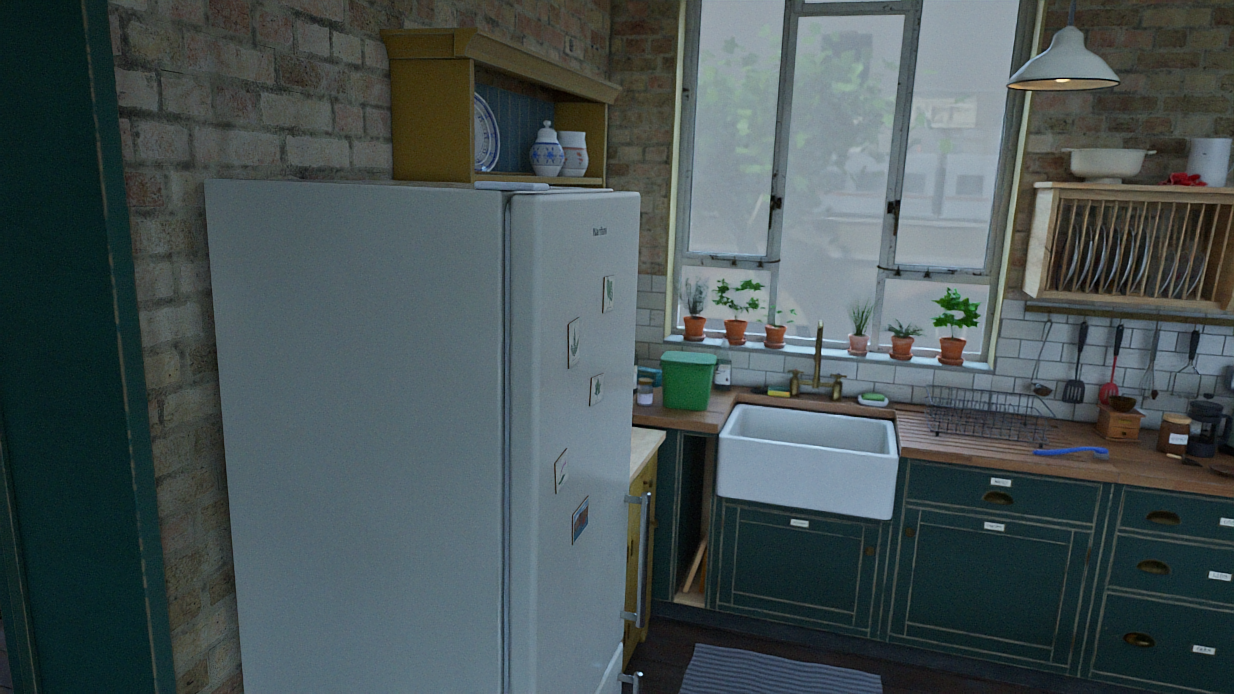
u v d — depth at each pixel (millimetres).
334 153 1701
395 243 1253
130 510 1296
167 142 1290
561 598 1445
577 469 1464
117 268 1215
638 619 1872
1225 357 2985
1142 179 2960
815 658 3057
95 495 1312
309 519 1415
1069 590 2776
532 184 1169
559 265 1273
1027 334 3167
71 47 1144
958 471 2804
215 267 1364
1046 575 2796
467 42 1756
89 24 1135
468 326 1245
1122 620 2745
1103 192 2782
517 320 1219
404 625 1401
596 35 3247
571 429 1409
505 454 1286
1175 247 2972
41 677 1447
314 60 1617
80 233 1209
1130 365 3083
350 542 1399
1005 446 2841
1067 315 3116
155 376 1311
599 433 1580
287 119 1555
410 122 1878
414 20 1957
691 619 3276
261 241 1326
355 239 1273
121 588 1339
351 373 1327
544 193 1242
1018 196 3087
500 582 1328
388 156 1899
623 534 1848
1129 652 2760
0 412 1332
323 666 1476
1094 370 3123
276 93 1522
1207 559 2629
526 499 1278
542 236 1192
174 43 1283
